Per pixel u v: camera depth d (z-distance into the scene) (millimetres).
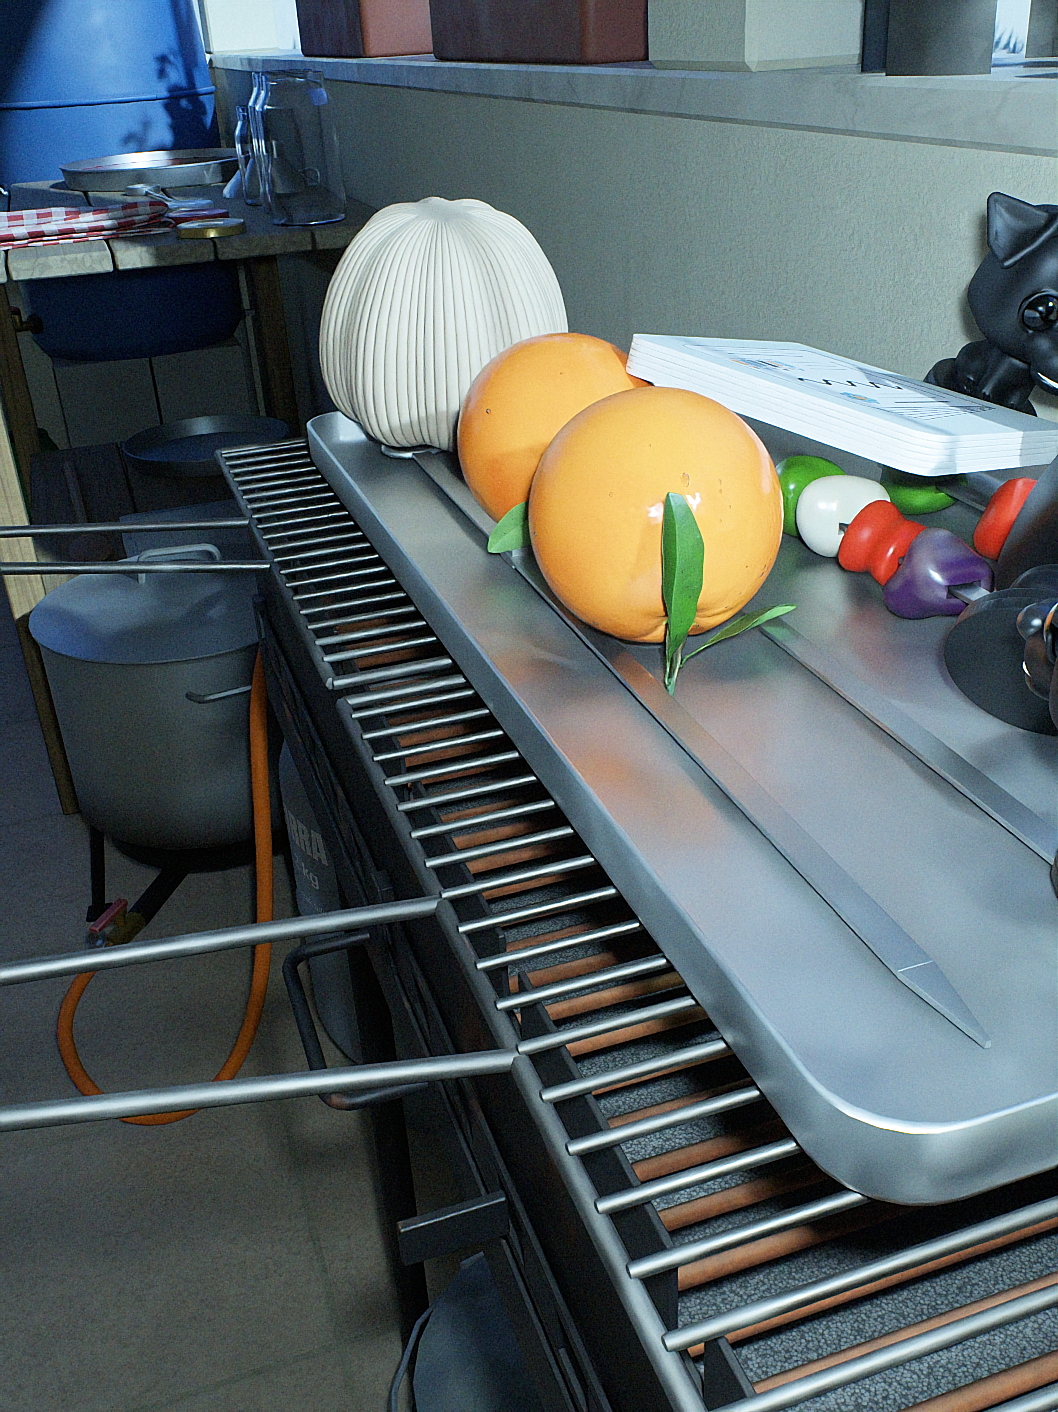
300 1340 1110
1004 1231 232
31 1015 1501
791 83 771
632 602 403
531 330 600
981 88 620
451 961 392
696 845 336
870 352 755
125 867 1759
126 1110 257
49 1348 1116
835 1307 390
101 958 299
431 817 376
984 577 432
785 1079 244
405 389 599
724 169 875
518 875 335
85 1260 1195
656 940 298
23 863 1781
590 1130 275
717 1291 397
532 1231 345
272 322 2589
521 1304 370
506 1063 278
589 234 1119
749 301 878
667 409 399
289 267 2639
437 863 343
